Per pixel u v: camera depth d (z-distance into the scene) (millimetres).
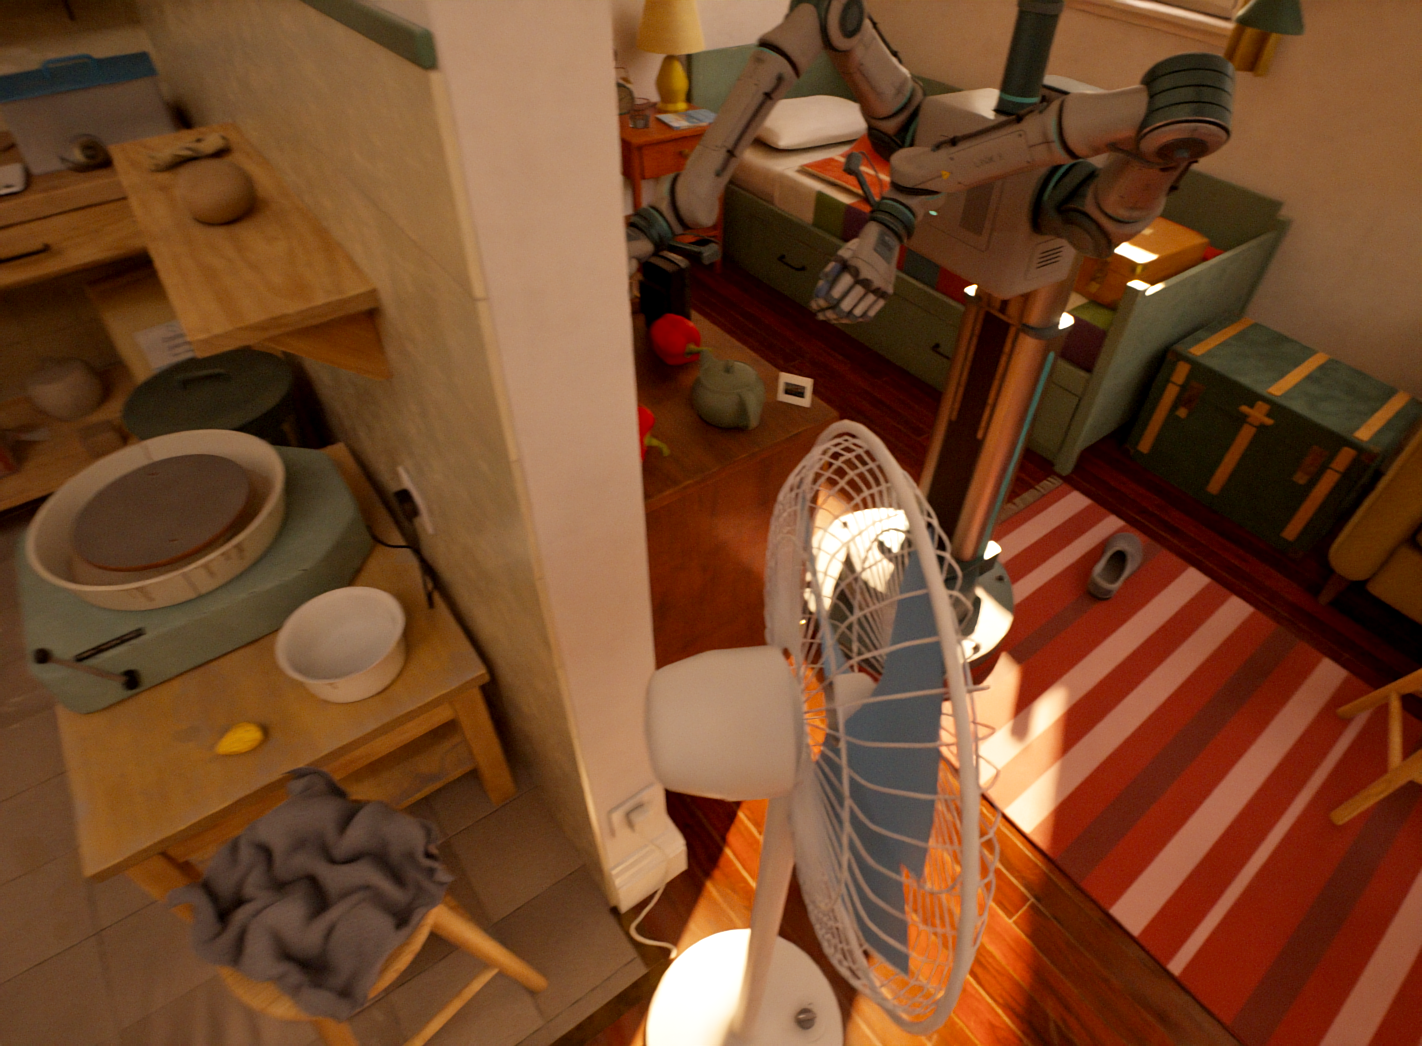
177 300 772
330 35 572
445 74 448
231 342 743
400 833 954
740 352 1297
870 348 2817
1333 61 2083
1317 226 2298
